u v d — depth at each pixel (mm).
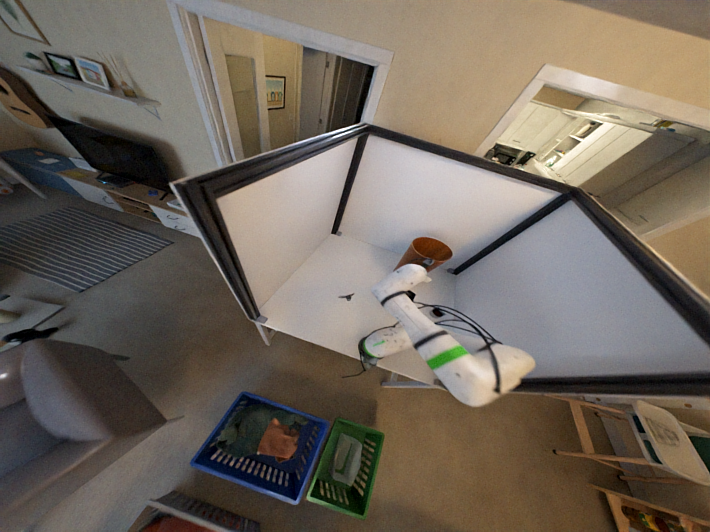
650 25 756
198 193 362
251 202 569
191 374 1493
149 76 1417
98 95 1652
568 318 696
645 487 1498
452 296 1476
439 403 1693
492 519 1291
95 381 942
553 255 895
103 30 1272
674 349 458
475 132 1155
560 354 658
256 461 1250
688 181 1737
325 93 3130
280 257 984
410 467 1383
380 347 878
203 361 1563
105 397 902
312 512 1166
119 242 2135
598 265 702
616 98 907
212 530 989
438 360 583
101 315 1639
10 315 1450
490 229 1270
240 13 1030
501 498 1367
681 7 617
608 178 2130
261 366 1618
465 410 1696
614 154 2050
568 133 3153
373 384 1691
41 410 811
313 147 627
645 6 661
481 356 603
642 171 2011
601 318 612
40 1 1244
